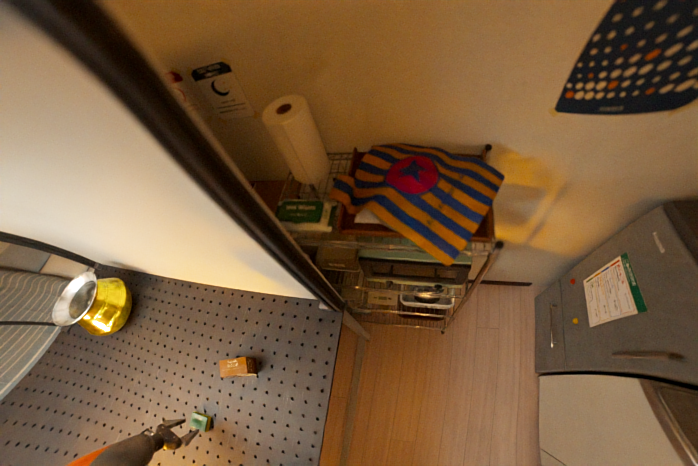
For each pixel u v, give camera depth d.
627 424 0.742
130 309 1.142
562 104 0.569
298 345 0.980
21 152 0.410
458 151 0.806
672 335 0.621
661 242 0.657
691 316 0.588
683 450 0.624
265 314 1.059
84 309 1.110
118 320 1.064
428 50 0.543
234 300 1.112
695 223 0.609
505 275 1.590
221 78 0.679
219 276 0.990
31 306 1.792
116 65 0.195
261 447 0.824
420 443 1.388
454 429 1.387
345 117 0.767
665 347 0.634
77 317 1.046
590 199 0.843
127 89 0.214
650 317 0.672
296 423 0.850
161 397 0.963
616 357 0.732
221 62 0.631
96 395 1.015
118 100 0.226
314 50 0.586
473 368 1.530
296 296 1.058
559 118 0.607
